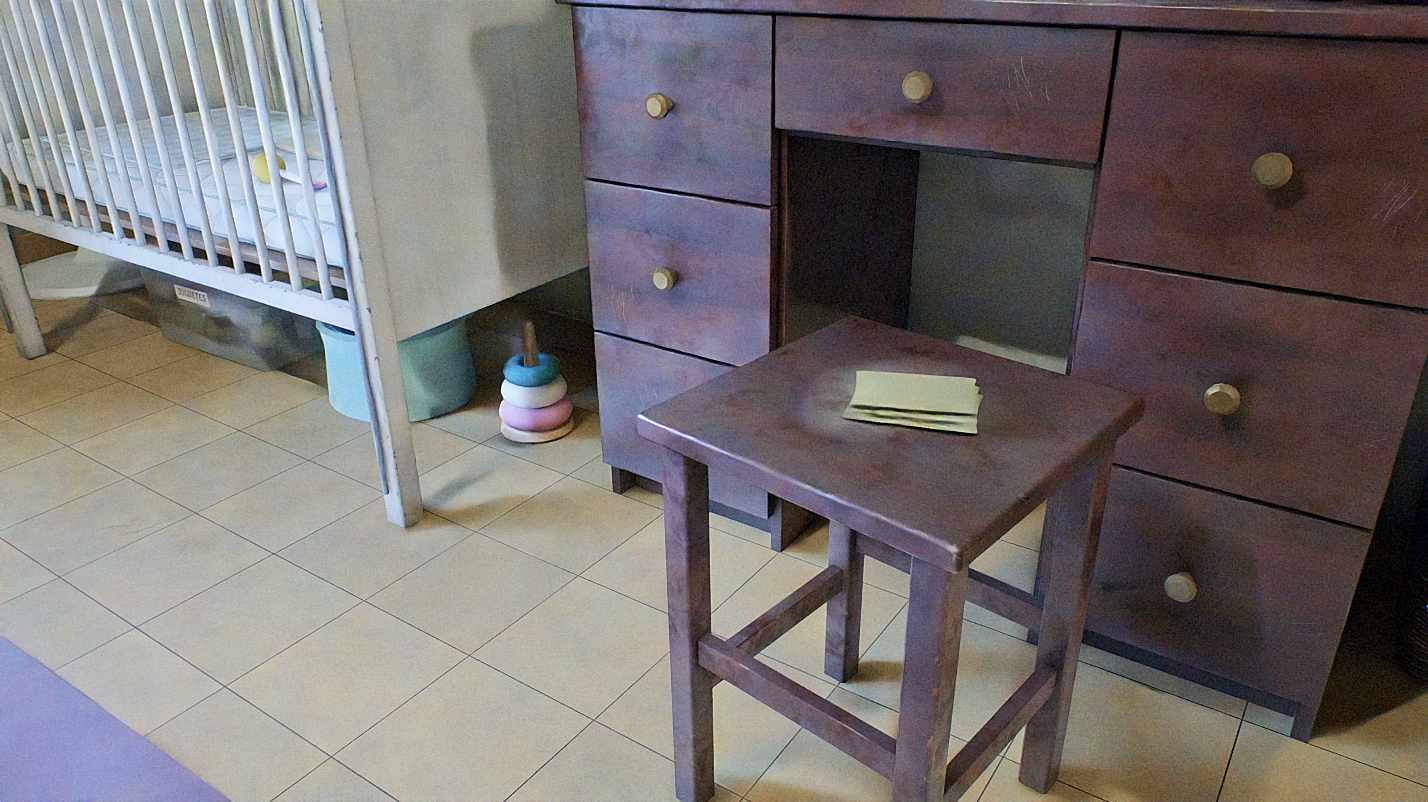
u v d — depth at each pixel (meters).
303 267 1.483
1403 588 1.239
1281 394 0.962
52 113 2.055
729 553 1.437
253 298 1.529
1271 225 0.915
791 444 0.794
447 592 1.363
